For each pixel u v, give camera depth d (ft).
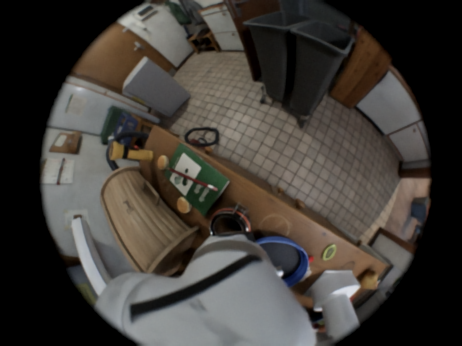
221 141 3.967
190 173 0.922
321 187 3.030
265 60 1.692
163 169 1.060
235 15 0.865
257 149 3.618
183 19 1.625
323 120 2.970
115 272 0.483
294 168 3.292
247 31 1.496
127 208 0.733
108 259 0.537
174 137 1.058
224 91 3.985
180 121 4.559
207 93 4.206
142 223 0.705
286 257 0.728
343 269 0.551
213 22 1.934
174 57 4.082
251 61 2.623
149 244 0.619
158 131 1.143
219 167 0.906
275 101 3.435
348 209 2.678
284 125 3.371
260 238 0.790
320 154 3.043
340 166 2.824
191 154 0.923
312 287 0.610
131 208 0.748
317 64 1.000
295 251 0.715
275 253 0.753
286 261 0.724
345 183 2.759
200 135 4.219
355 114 2.500
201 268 0.169
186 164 0.936
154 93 3.110
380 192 2.137
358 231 2.432
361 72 0.947
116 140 1.145
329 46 0.500
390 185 1.879
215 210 0.913
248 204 0.840
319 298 0.419
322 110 2.958
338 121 2.786
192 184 0.916
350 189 2.686
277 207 0.781
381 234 1.693
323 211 2.978
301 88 1.873
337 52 0.498
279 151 3.426
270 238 0.721
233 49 3.736
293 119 3.281
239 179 0.861
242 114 3.765
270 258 0.759
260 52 1.515
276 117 3.443
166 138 1.092
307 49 0.839
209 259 0.197
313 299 0.474
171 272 0.883
